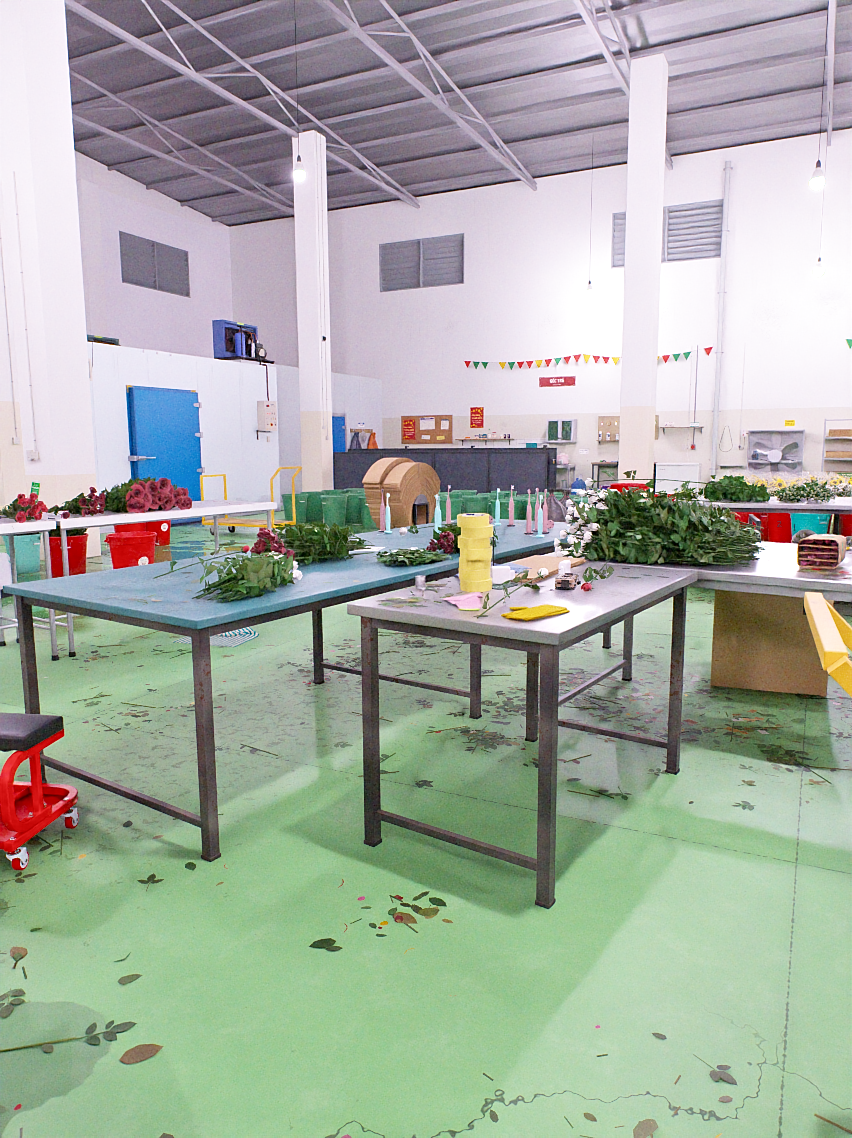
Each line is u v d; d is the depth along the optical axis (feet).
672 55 44.602
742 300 56.310
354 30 37.609
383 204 67.315
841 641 3.841
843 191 52.776
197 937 6.994
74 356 29.916
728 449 58.047
